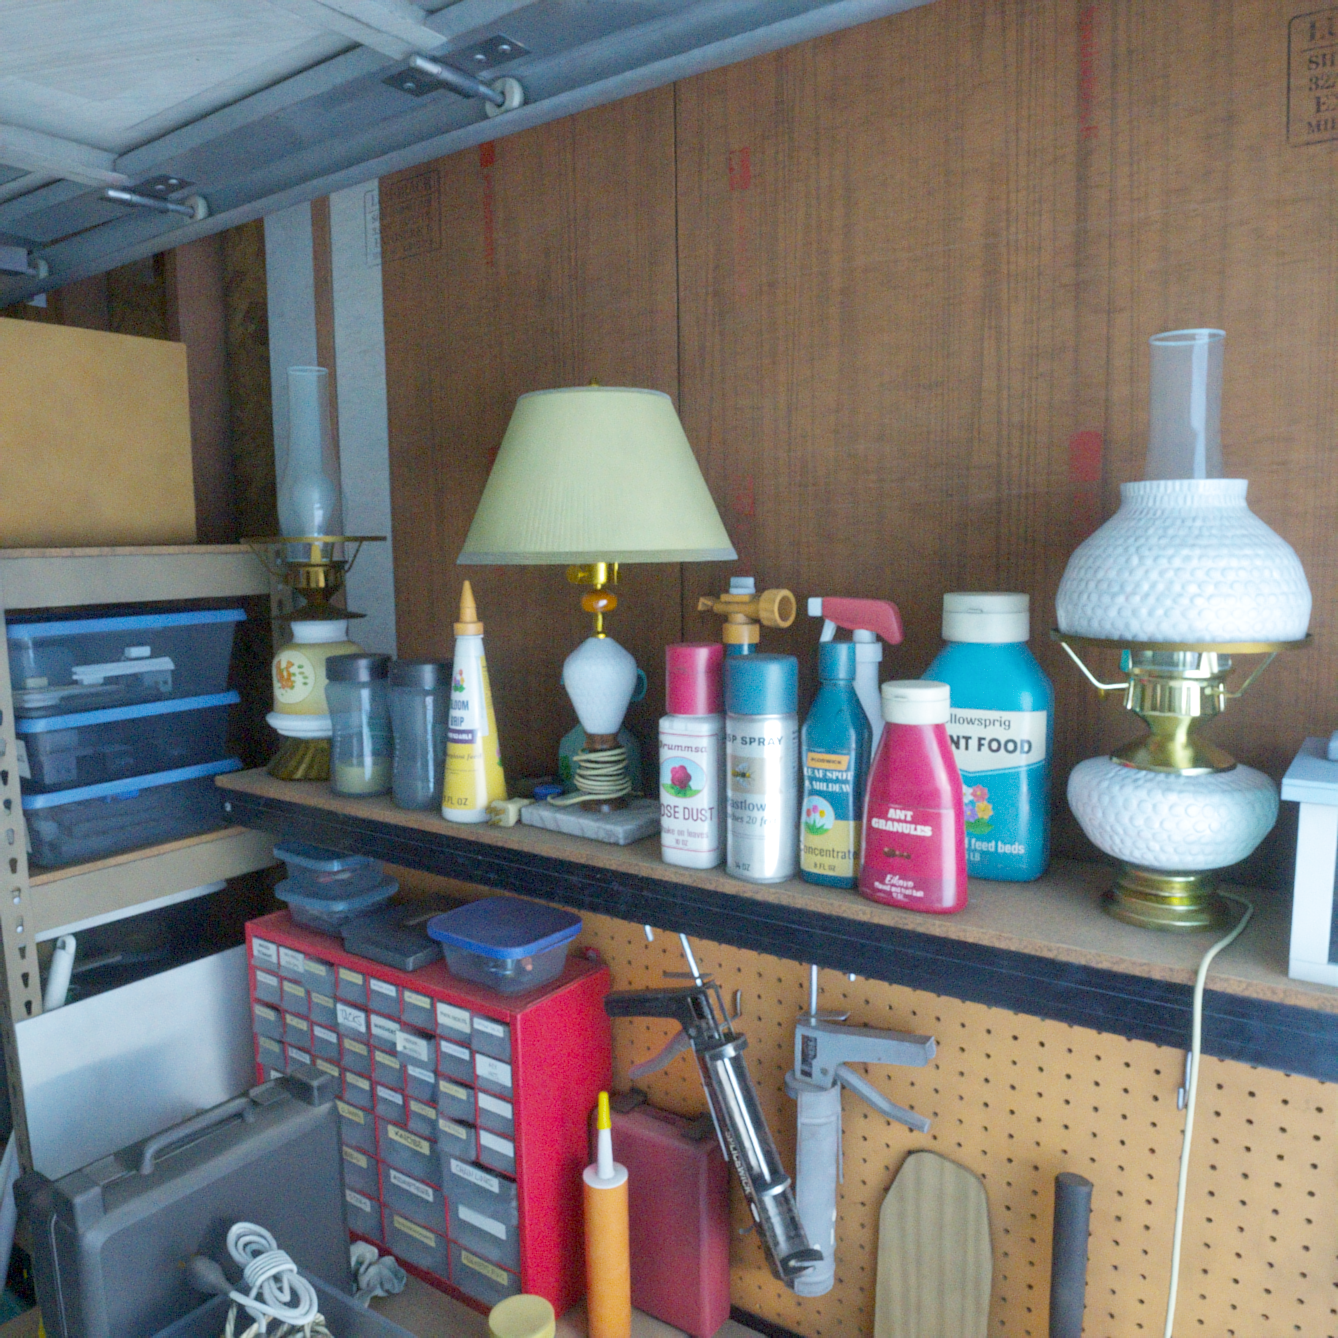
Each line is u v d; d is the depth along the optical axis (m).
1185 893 0.796
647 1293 1.212
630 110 1.203
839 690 0.902
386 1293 1.260
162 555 1.450
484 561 1.002
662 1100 1.250
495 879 1.115
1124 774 0.797
